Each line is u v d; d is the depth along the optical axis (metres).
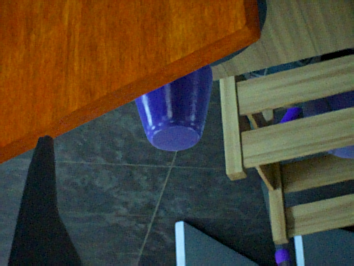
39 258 0.119
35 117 0.314
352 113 1.473
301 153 1.478
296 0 0.573
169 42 0.278
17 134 0.318
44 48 0.328
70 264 0.119
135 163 2.570
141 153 2.511
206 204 2.883
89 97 0.296
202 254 3.037
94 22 0.312
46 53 0.326
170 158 2.549
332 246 3.057
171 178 2.679
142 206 2.874
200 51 0.269
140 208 2.890
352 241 3.157
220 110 2.296
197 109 0.397
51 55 0.323
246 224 3.070
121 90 0.289
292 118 2.135
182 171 2.636
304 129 1.497
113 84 0.290
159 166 2.596
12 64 0.340
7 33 0.353
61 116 0.303
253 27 0.262
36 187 0.138
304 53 0.634
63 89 0.309
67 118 0.305
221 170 2.642
